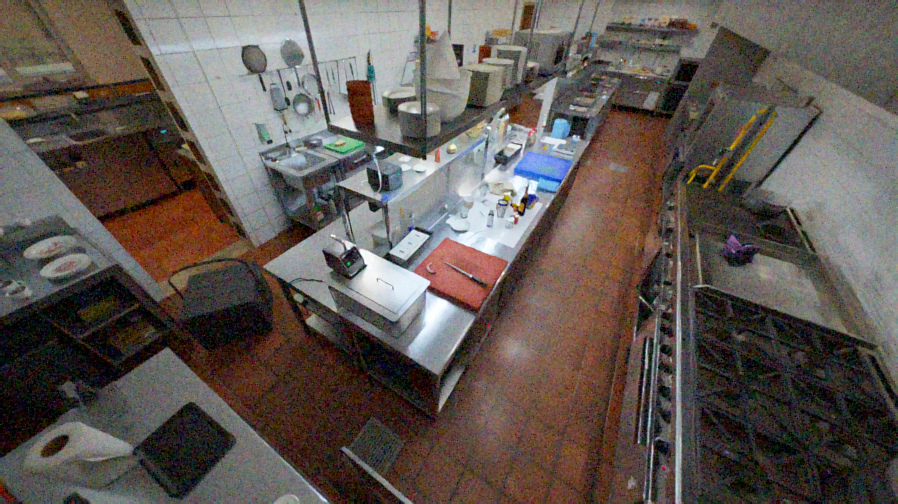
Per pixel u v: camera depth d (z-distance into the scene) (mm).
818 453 1160
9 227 1865
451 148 2396
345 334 1943
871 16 1022
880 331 1604
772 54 4779
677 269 1986
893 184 1883
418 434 1982
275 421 2012
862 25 1049
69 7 4452
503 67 1789
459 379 2274
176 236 3437
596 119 5685
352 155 3314
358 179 2049
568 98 5341
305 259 2026
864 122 2328
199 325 2194
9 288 1633
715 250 2161
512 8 6487
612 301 2915
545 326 2667
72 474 848
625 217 4056
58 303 2020
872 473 954
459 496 1744
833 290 1837
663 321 1939
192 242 3367
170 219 3679
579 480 1822
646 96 7515
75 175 3151
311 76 3177
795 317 1646
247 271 2485
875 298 1700
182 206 3900
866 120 2317
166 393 1157
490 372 2324
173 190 4011
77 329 1876
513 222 2330
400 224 2210
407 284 1604
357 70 3648
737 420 1243
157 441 1033
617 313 2805
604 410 2137
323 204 3687
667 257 2421
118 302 2022
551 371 2347
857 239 1964
